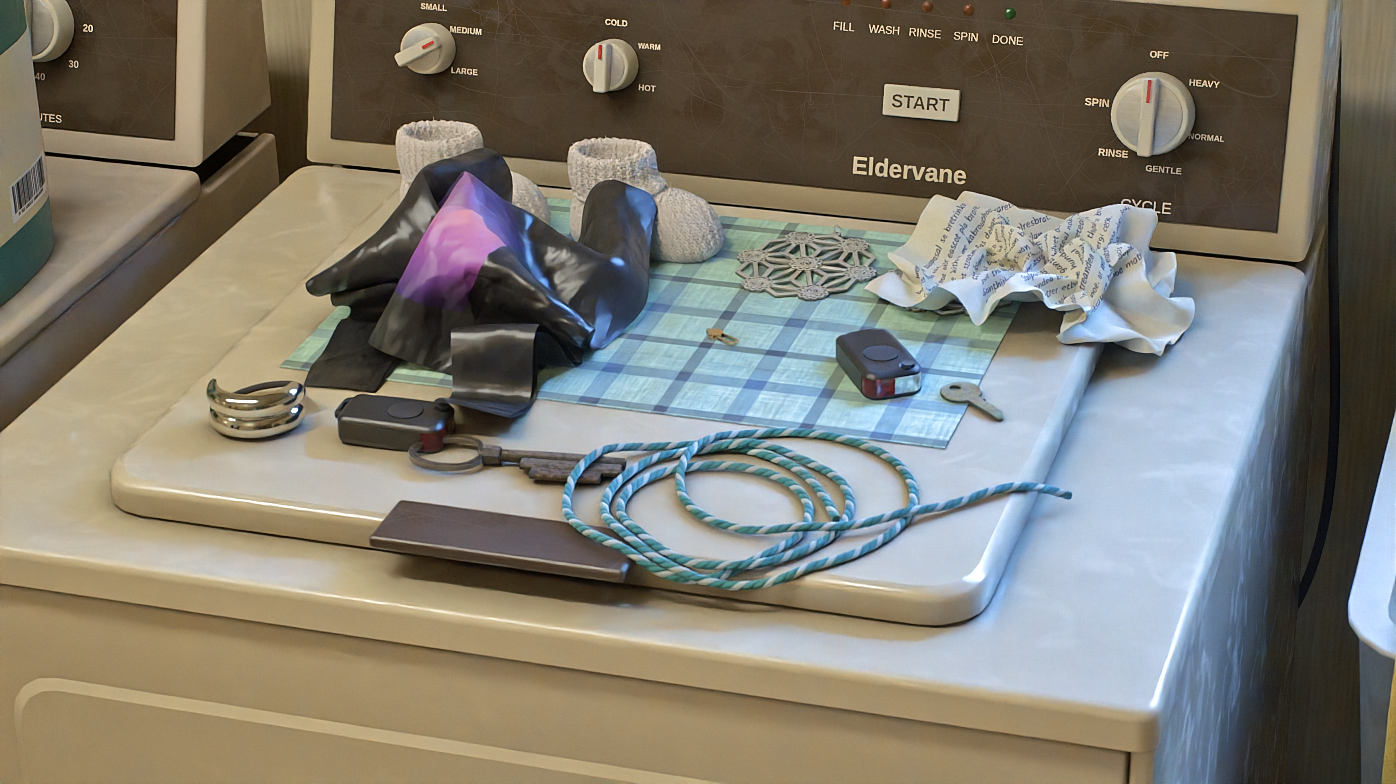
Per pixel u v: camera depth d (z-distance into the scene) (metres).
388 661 1.565
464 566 1.577
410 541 1.552
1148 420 1.708
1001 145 1.939
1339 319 2.166
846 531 1.560
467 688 1.557
